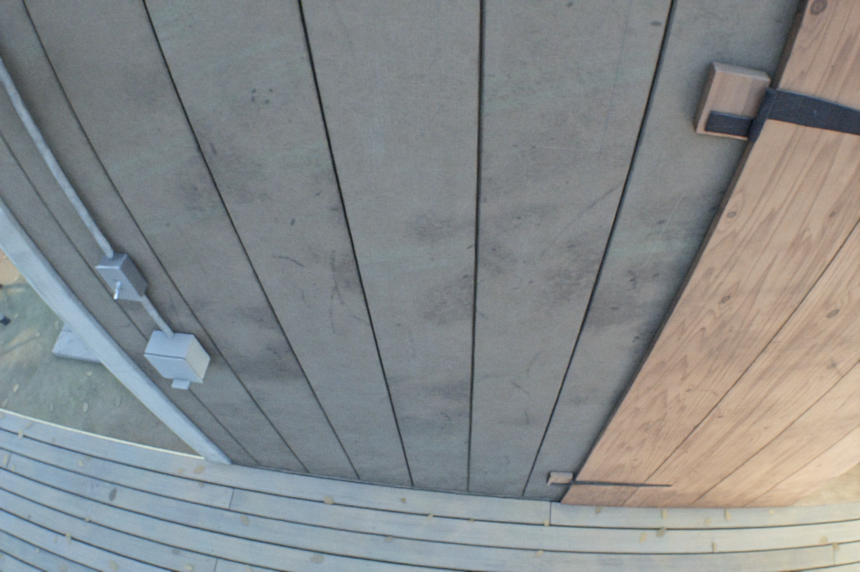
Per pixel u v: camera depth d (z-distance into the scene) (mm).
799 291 837
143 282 1058
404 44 602
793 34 497
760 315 905
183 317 1179
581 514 1968
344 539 1939
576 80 615
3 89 668
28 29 582
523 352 1133
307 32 599
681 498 1831
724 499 1826
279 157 765
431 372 1249
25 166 813
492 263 910
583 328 1039
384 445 1689
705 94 586
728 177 697
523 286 951
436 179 772
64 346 2379
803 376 1063
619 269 885
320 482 2064
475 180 767
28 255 1014
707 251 792
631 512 1960
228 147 756
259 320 1148
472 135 701
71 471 2088
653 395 1189
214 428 1787
